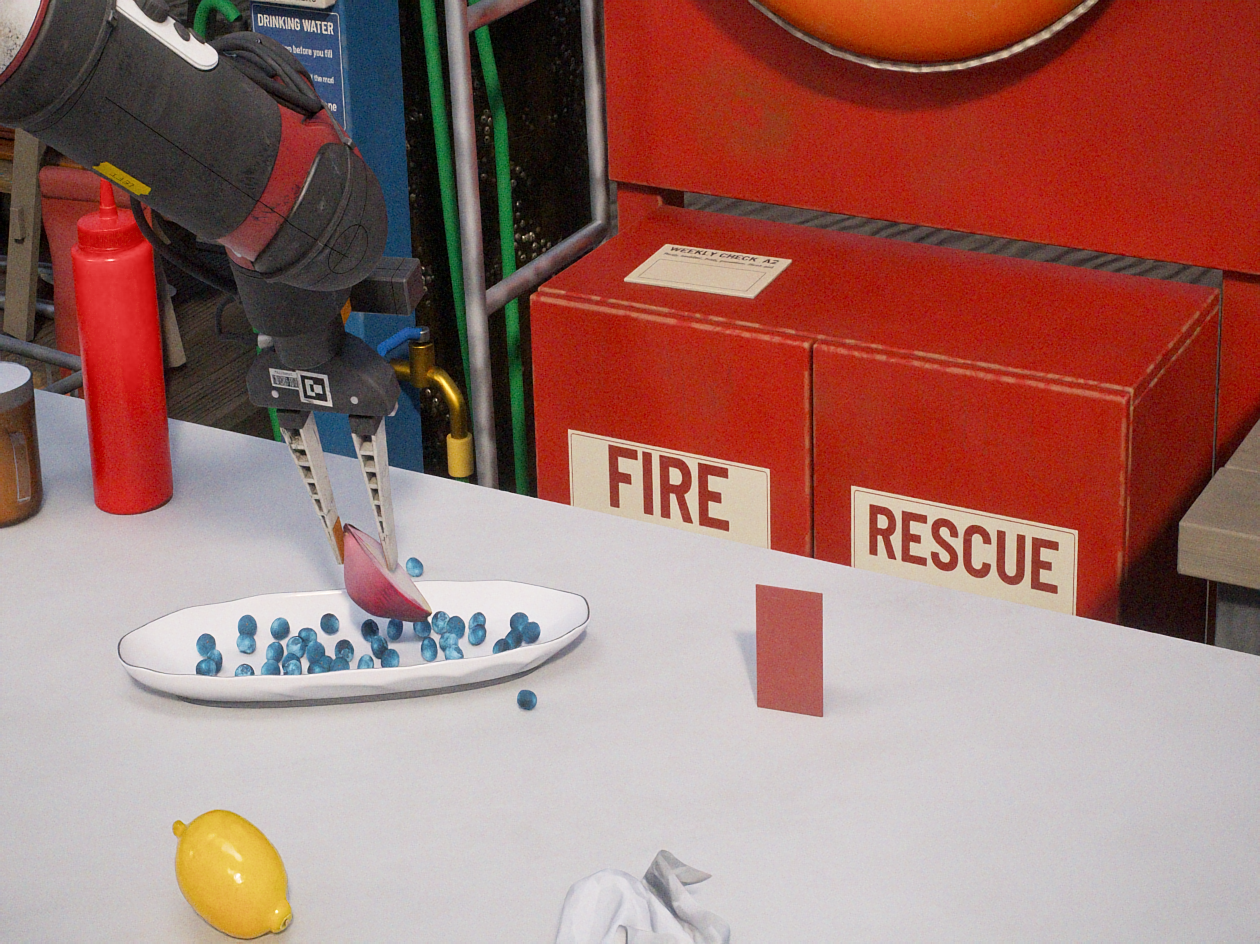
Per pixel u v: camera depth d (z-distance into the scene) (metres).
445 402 3.501
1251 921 1.740
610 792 1.916
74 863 1.857
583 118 3.499
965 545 2.561
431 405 3.504
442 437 3.516
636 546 2.281
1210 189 2.632
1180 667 2.052
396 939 1.758
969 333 2.587
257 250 1.650
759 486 2.660
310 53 3.087
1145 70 2.630
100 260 2.304
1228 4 2.570
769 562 2.243
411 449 3.298
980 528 2.547
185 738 2.010
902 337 2.584
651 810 1.892
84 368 2.350
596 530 2.313
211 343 5.295
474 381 2.836
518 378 3.147
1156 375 2.511
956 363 2.531
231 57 1.761
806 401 2.606
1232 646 2.211
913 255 2.793
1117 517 2.472
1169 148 2.641
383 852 1.855
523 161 3.433
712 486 2.688
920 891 1.786
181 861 1.747
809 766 1.939
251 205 1.616
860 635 2.119
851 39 2.679
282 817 1.902
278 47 1.778
